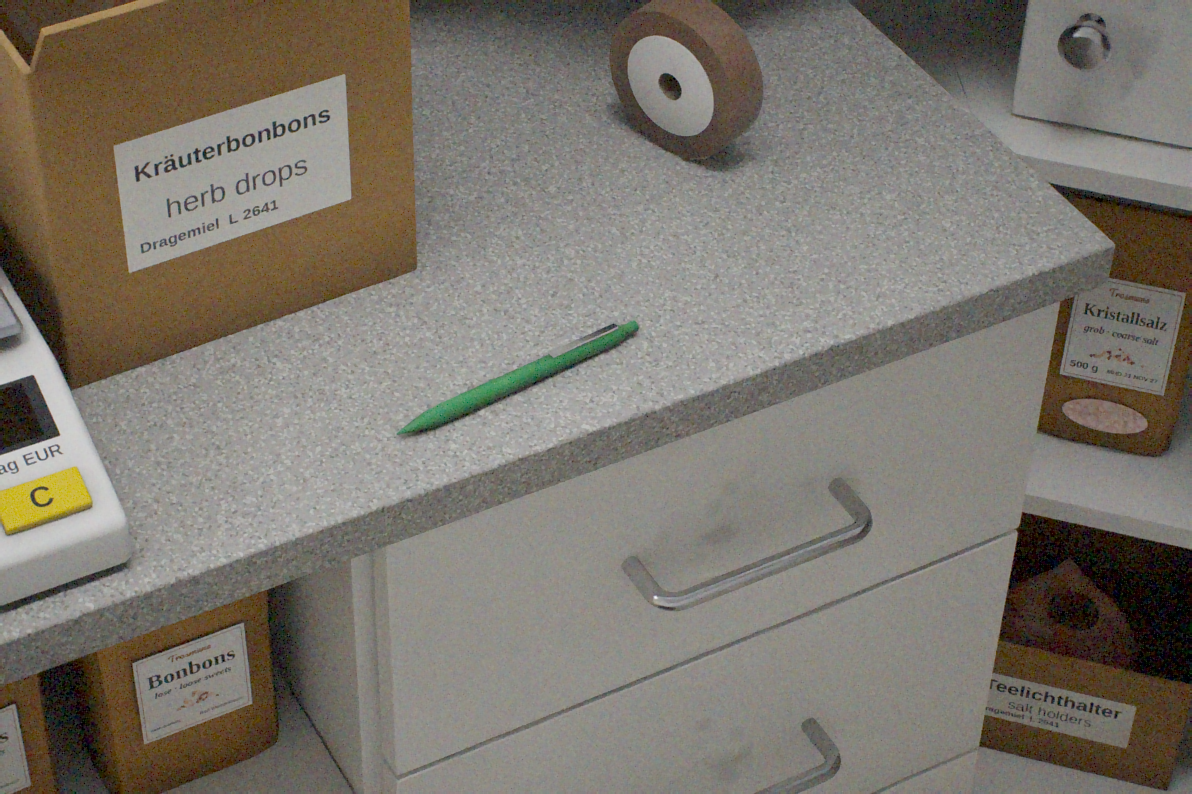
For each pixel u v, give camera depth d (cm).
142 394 125.7
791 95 145.5
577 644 137.7
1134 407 179.9
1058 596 208.1
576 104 144.4
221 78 119.3
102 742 137.0
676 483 133.7
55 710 144.8
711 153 139.1
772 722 151.5
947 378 139.7
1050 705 199.7
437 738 136.6
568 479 125.8
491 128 142.6
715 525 137.4
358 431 124.1
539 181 139.1
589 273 133.4
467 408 124.6
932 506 146.3
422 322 130.2
